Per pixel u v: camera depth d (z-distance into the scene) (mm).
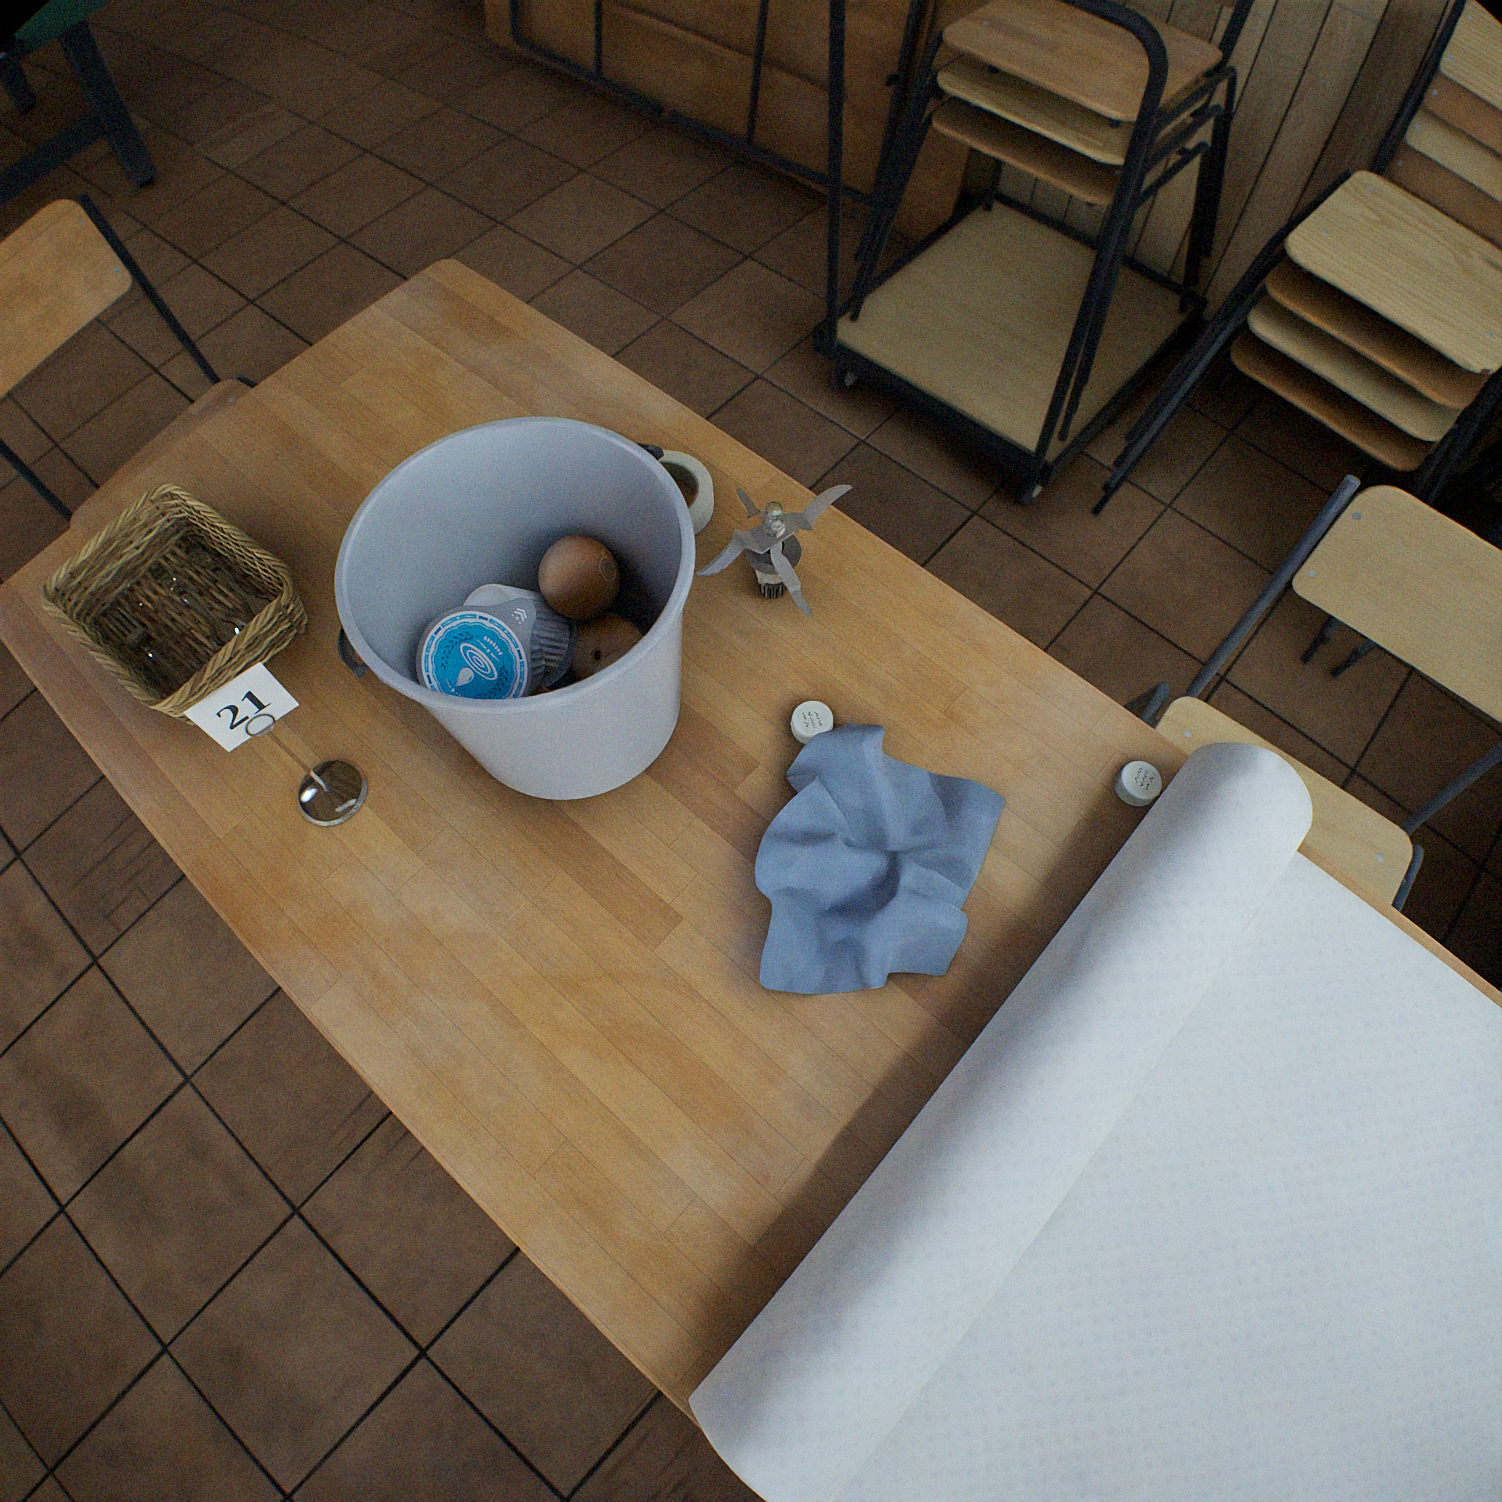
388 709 921
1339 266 1286
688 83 2377
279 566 901
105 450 2037
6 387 1236
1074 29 1392
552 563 820
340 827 872
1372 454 1436
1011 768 895
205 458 1055
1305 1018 799
